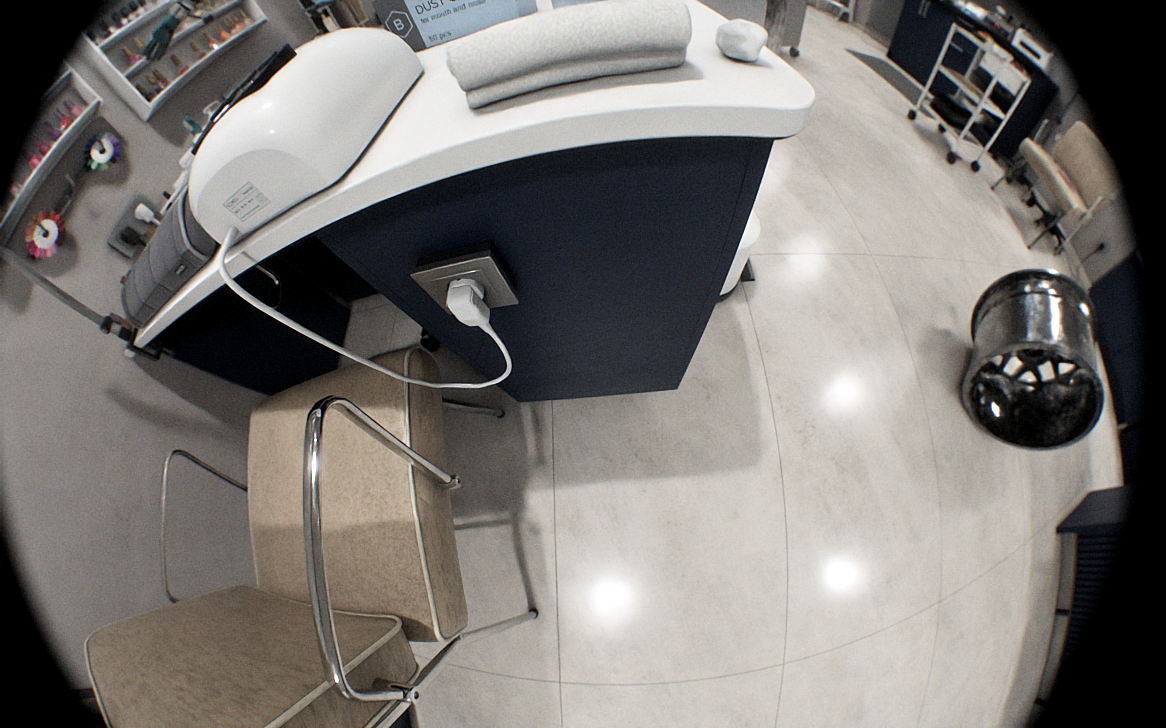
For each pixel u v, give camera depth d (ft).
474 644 2.289
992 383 1.764
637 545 2.383
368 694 0.541
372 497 1.318
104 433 0.847
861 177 3.101
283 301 2.750
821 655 1.648
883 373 2.329
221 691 0.323
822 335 2.601
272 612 0.909
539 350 1.716
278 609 0.959
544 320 1.410
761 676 1.731
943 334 2.226
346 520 1.306
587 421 2.807
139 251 1.136
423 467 1.298
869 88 3.866
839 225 2.932
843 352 2.500
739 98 0.419
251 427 1.667
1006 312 1.253
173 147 1.200
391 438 1.108
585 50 0.421
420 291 1.146
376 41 0.537
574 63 0.464
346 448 1.418
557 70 0.473
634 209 0.819
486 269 0.937
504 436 2.904
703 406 2.649
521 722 1.936
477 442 2.933
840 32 5.254
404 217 0.793
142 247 1.159
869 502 2.013
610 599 2.267
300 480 1.423
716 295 1.227
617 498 2.544
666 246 0.962
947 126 2.498
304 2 1.845
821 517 2.104
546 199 0.784
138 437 1.157
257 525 1.410
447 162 0.537
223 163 0.401
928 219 2.673
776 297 2.822
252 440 1.621
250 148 0.399
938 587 1.455
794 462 2.319
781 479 2.302
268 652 0.588
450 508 1.532
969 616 1.138
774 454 2.383
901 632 1.444
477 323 1.083
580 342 1.637
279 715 0.347
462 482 2.832
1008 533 1.235
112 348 0.965
